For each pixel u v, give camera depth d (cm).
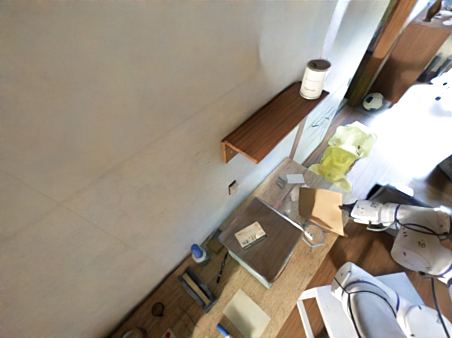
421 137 240.4
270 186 123.8
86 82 29.8
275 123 67.5
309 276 93.6
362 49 150.6
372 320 54.8
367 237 175.0
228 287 92.7
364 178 210.7
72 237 43.2
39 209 34.8
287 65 72.0
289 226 81.4
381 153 229.2
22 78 24.8
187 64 41.1
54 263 43.5
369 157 226.7
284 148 126.7
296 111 70.7
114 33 29.1
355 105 277.0
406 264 67.6
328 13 73.5
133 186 48.4
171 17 33.7
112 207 47.1
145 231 62.6
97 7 26.3
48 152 31.1
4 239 33.4
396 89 254.1
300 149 179.2
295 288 91.1
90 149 35.7
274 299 89.0
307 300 150.2
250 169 101.9
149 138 44.2
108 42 29.2
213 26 40.7
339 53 117.3
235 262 98.9
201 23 38.4
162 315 87.0
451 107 269.0
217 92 52.4
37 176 31.8
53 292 47.9
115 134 37.7
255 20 48.4
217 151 68.6
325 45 87.2
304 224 101.3
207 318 86.1
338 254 168.1
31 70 25.0
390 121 259.4
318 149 237.5
